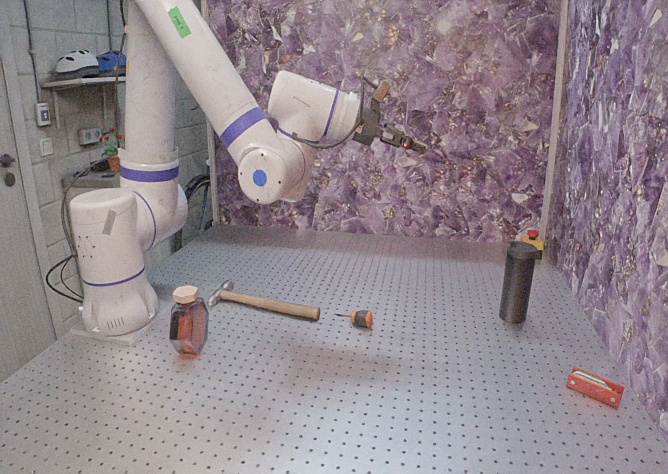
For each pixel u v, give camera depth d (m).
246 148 0.797
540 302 1.103
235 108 0.788
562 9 1.229
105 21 2.285
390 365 0.874
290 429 0.707
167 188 1.059
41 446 0.634
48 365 0.840
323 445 0.674
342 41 1.434
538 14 1.267
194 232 3.518
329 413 0.744
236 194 1.691
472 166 1.463
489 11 1.300
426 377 0.834
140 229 0.972
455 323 1.020
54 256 2.089
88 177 2.098
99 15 2.232
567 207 1.229
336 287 1.210
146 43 0.919
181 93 3.155
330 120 0.905
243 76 1.545
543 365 0.849
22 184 1.860
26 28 1.791
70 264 2.205
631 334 0.780
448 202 1.518
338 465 0.635
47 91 1.952
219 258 1.407
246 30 1.491
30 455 0.616
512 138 1.404
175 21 0.759
